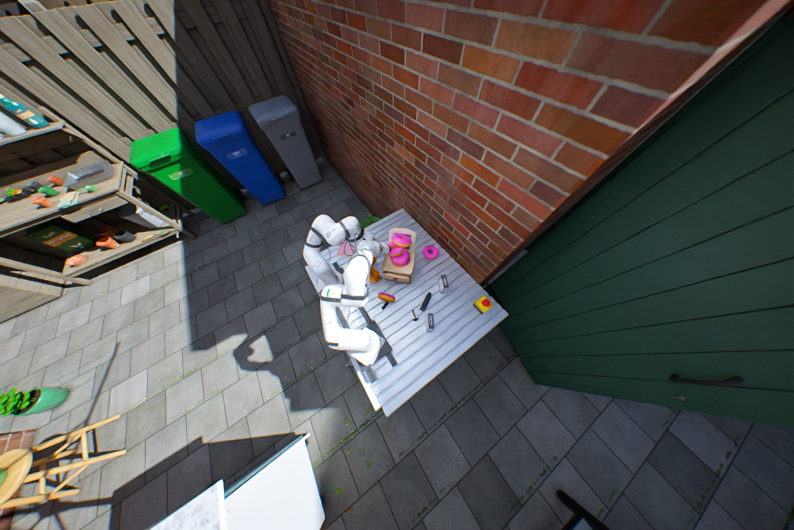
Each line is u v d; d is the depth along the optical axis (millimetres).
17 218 1682
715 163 512
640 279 730
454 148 855
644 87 380
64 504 1358
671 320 685
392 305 1097
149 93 1886
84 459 1331
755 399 569
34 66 1510
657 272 681
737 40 331
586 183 590
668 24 330
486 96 634
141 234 2325
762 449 1292
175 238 2576
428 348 963
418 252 1251
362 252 713
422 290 1119
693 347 655
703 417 1388
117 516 1313
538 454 1343
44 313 2127
